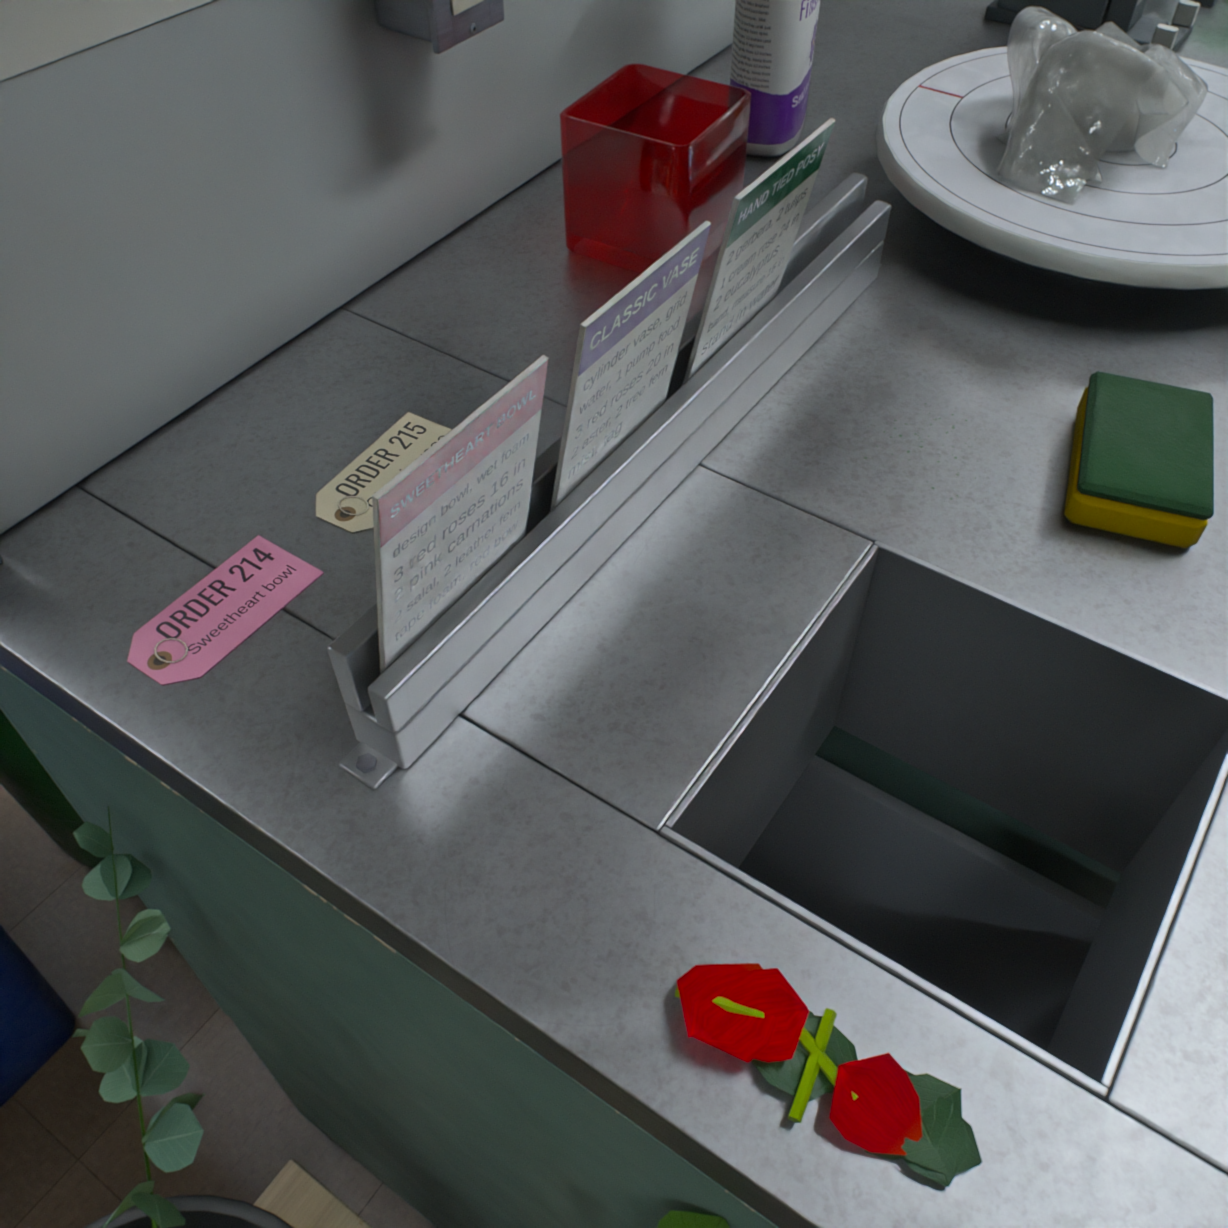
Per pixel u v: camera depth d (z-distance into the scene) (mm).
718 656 548
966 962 901
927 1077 409
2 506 596
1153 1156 395
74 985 1380
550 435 661
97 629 561
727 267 556
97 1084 1300
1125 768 597
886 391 688
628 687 536
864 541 601
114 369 618
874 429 664
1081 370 701
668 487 619
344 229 719
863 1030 425
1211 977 439
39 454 602
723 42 1017
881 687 672
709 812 531
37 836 1519
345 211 713
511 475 470
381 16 660
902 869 873
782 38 813
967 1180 390
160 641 553
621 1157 482
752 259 583
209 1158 1246
